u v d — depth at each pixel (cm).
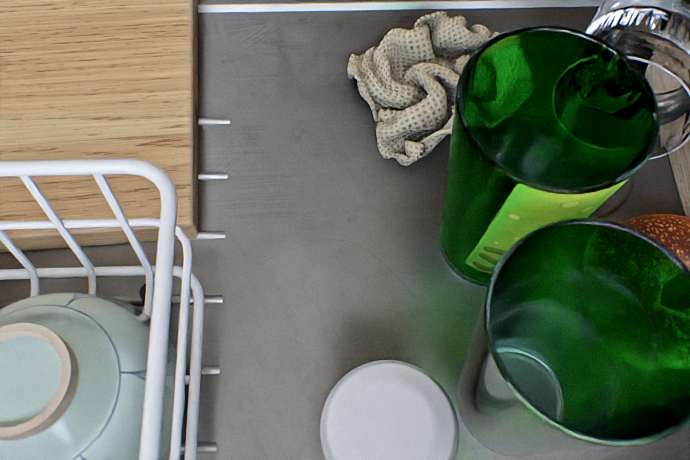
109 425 31.3
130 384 32.3
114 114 43.9
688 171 45.7
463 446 38.0
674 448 38.2
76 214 41.0
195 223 42.1
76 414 30.6
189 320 40.8
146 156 42.7
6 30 46.5
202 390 39.1
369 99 45.7
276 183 44.9
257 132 46.6
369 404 32.3
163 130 43.5
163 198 29.1
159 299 27.1
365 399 32.4
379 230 43.6
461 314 41.3
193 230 41.9
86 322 33.0
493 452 37.9
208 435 38.0
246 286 41.8
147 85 44.9
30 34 46.4
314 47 49.8
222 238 43.2
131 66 45.5
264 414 38.6
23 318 32.7
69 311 33.3
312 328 40.8
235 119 47.0
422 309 41.4
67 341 31.7
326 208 44.2
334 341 40.4
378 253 42.9
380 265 42.6
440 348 40.4
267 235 43.3
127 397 32.0
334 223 43.7
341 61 49.3
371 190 44.8
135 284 41.8
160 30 46.7
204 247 42.9
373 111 46.2
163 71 45.3
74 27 46.7
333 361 39.9
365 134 46.7
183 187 41.9
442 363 40.0
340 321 41.0
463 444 38.1
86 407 30.8
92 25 46.8
